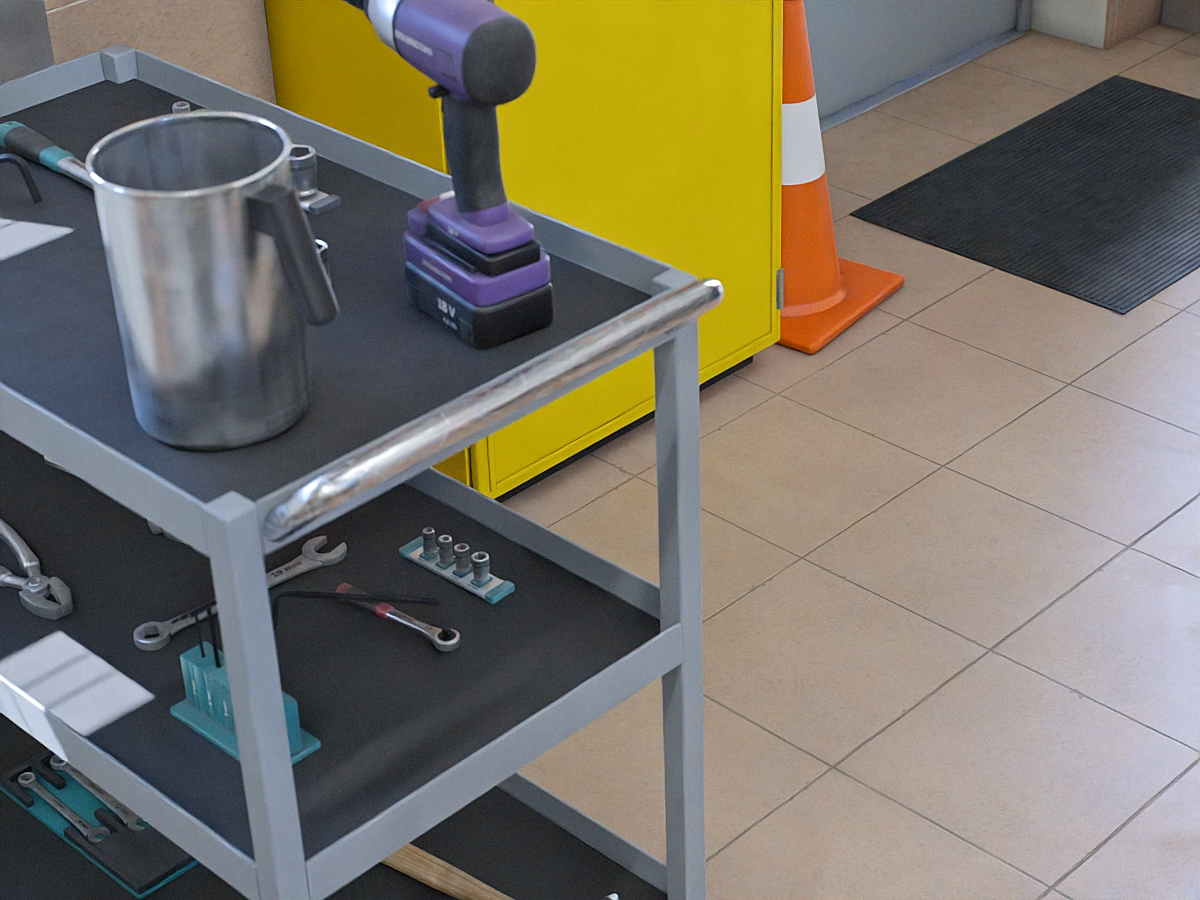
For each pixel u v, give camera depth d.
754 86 3.159
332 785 1.882
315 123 2.144
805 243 3.522
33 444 1.736
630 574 2.075
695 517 1.967
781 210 3.497
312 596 2.061
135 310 1.650
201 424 1.685
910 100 4.305
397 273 1.940
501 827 2.330
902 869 2.505
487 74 1.700
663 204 3.107
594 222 3.017
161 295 1.630
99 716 1.971
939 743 2.687
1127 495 3.126
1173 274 3.661
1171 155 4.045
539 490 3.187
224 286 1.628
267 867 1.742
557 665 2.011
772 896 2.476
